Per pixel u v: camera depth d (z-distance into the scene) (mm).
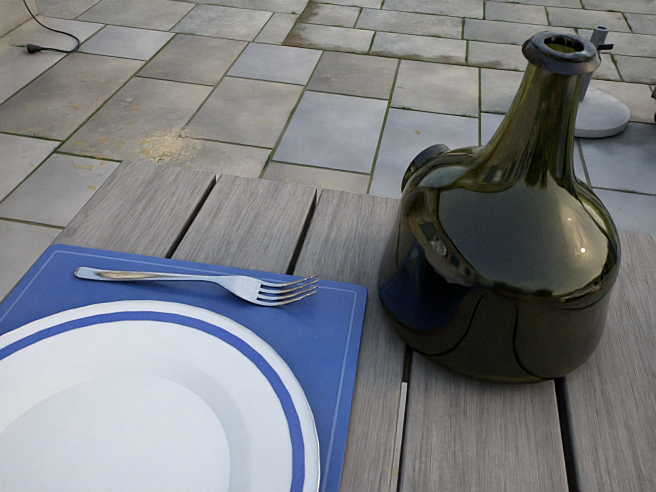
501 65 2625
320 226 539
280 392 371
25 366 385
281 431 353
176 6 3039
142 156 1965
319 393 394
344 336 433
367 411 392
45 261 483
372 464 364
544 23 3034
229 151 2009
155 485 338
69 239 513
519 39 2862
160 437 361
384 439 377
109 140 2033
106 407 376
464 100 2358
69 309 444
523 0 3294
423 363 424
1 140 2006
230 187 581
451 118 2241
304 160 1983
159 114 2184
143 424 367
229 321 411
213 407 376
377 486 353
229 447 356
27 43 2613
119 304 420
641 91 2466
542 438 382
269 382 378
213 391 381
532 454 373
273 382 377
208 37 2751
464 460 368
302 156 2002
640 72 2609
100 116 2156
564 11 3177
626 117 2196
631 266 513
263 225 538
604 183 1938
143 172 595
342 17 3011
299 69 2525
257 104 2272
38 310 442
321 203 566
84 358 394
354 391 404
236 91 2348
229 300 456
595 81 2527
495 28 2963
